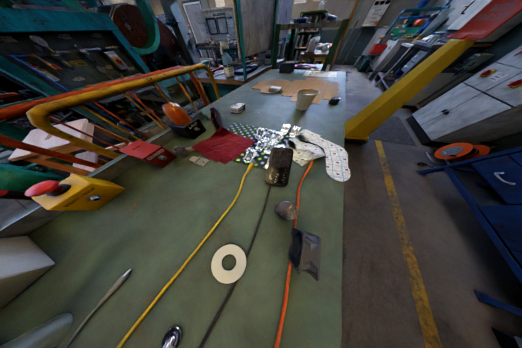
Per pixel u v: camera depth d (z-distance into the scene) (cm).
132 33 149.7
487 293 63.5
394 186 107.2
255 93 67.0
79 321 14.9
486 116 101.0
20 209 106.9
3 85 155.0
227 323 14.4
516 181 67.7
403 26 298.4
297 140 35.0
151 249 19.7
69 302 16.0
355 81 311.5
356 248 78.6
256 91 69.1
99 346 13.6
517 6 51.6
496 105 98.5
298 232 17.5
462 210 91.5
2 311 15.7
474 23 63.0
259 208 23.5
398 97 93.7
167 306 15.5
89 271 18.1
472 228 83.5
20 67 90.7
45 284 17.3
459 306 61.0
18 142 36.1
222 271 17.1
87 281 17.4
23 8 81.0
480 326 56.8
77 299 16.2
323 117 46.2
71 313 15.4
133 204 25.1
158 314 15.0
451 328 56.8
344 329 57.8
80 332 14.4
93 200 22.4
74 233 21.8
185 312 15.1
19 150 67.4
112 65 129.1
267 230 20.9
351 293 65.5
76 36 104.9
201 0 425.3
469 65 142.9
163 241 20.4
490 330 56.0
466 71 151.6
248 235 20.5
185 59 217.2
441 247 77.2
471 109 112.3
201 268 17.8
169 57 189.8
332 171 28.5
